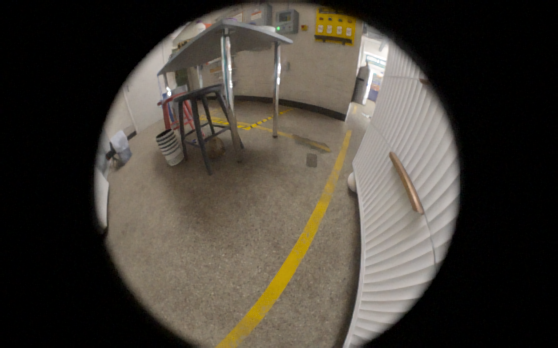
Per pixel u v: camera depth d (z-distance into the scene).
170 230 0.433
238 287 0.326
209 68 1.841
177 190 0.591
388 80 0.240
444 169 0.086
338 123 1.352
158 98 1.532
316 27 0.716
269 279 0.354
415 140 0.165
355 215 0.526
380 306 0.123
